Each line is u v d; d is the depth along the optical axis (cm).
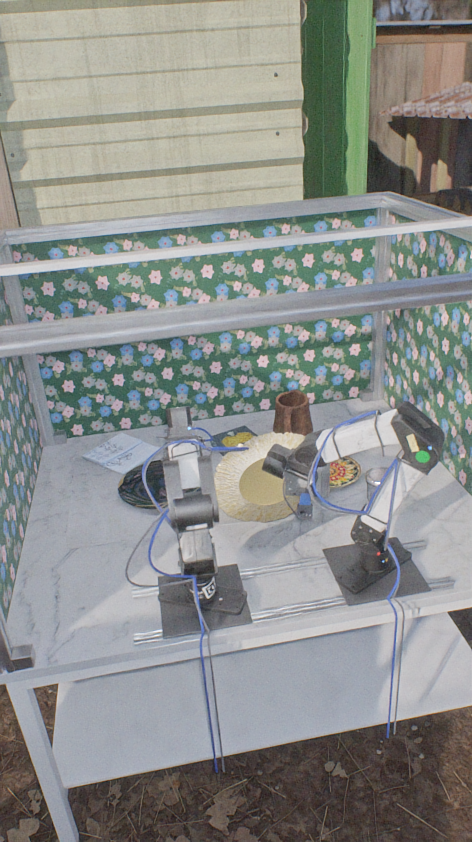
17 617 144.3
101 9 176.9
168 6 179.1
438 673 178.4
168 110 188.7
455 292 109.3
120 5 176.9
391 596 138.7
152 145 194.6
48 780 148.5
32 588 152.7
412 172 482.6
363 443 130.4
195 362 216.2
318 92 231.7
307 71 235.7
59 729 170.5
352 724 165.9
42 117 184.0
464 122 495.5
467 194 405.1
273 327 215.3
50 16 175.6
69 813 158.3
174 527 113.9
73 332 100.0
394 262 204.4
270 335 216.5
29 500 183.7
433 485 180.2
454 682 175.4
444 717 191.2
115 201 200.0
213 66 187.3
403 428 122.6
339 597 140.3
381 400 230.9
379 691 174.4
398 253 200.3
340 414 223.2
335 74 218.6
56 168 190.8
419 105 450.3
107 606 145.5
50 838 167.3
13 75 180.1
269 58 188.8
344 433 131.7
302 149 199.7
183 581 134.2
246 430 209.7
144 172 195.8
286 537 163.6
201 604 138.5
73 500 185.5
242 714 170.8
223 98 189.5
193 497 113.9
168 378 217.2
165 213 192.4
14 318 195.0
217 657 188.8
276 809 169.5
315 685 177.6
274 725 167.2
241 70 189.5
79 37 178.8
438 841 159.7
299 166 204.6
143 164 194.0
